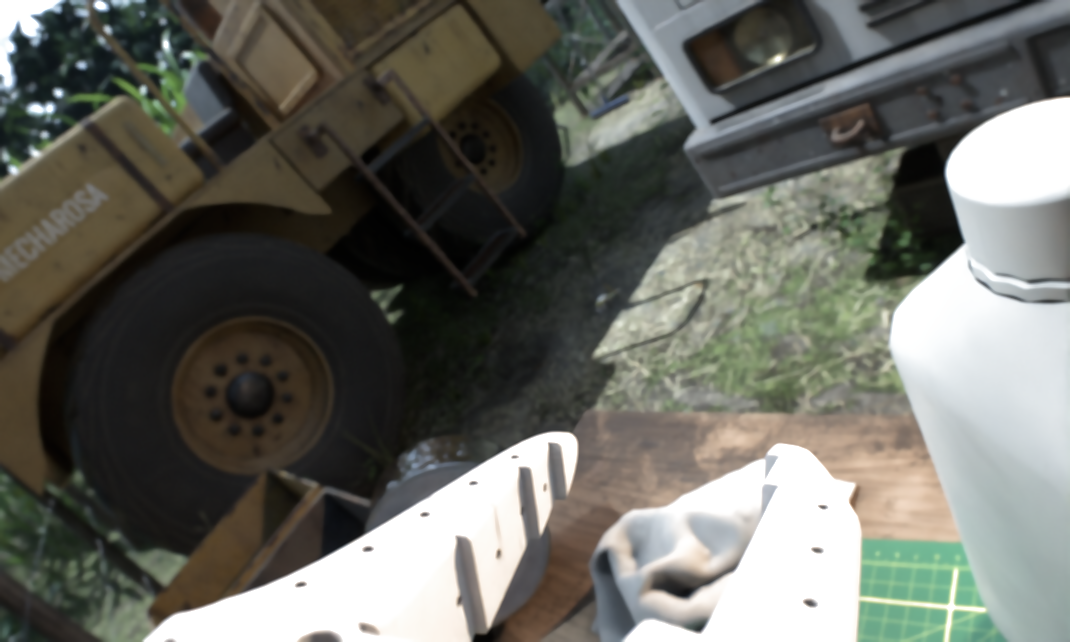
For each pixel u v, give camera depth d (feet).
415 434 9.707
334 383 8.746
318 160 8.632
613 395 7.115
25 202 6.534
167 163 7.540
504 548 0.310
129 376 7.054
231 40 10.322
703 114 5.486
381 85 9.118
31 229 6.550
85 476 6.981
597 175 13.767
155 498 7.068
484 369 9.918
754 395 5.694
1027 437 0.437
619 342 7.918
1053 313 0.391
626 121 16.040
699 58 5.127
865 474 1.187
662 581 1.128
